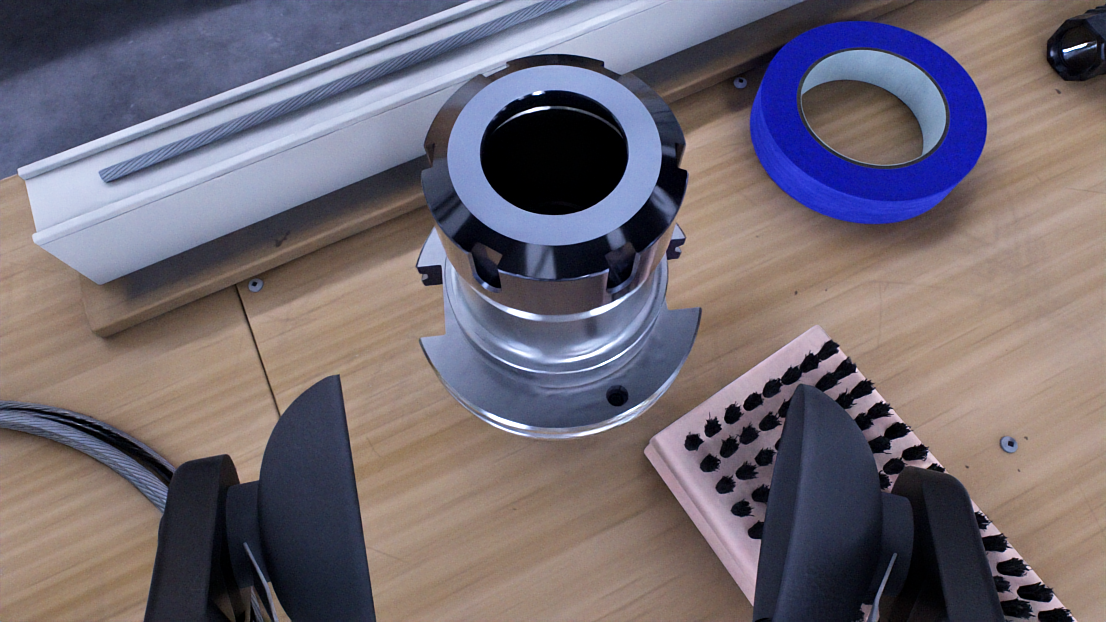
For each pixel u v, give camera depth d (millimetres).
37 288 367
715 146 394
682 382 341
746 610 302
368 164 366
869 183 355
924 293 357
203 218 345
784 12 415
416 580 309
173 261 358
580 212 152
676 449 293
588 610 303
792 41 391
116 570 313
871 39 391
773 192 382
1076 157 387
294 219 366
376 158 365
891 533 92
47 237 310
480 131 160
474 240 151
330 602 83
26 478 329
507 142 180
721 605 303
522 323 181
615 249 150
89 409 341
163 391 344
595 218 151
